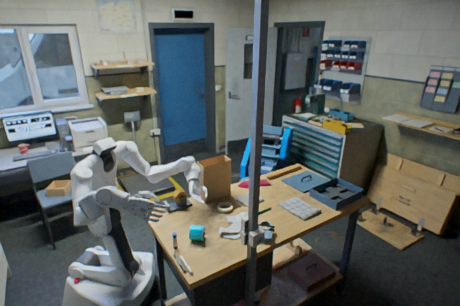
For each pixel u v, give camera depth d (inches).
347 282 101.38
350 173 139.53
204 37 183.00
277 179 95.02
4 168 119.38
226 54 179.61
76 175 61.16
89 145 141.61
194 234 66.17
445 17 112.23
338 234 125.06
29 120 136.78
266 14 44.11
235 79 187.32
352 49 146.64
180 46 178.06
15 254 115.55
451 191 119.12
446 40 113.44
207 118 202.23
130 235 125.65
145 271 89.59
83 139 138.83
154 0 154.46
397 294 96.63
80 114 153.34
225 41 183.64
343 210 78.50
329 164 138.51
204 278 57.80
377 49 136.58
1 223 134.32
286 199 83.82
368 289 98.59
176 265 60.98
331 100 163.96
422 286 99.53
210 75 186.89
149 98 169.87
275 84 202.37
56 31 137.92
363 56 142.54
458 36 110.04
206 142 209.97
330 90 152.92
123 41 152.95
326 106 167.67
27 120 136.33
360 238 122.55
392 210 136.03
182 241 67.56
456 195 117.74
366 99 146.22
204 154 206.62
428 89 121.29
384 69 135.72
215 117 197.64
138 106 168.01
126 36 152.94
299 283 89.97
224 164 81.44
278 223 73.50
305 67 218.38
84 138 138.92
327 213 77.29
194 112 197.56
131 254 83.55
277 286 90.18
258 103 48.79
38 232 128.07
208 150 210.91
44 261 111.90
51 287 100.51
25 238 124.44
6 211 143.25
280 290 88.79
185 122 196.41
